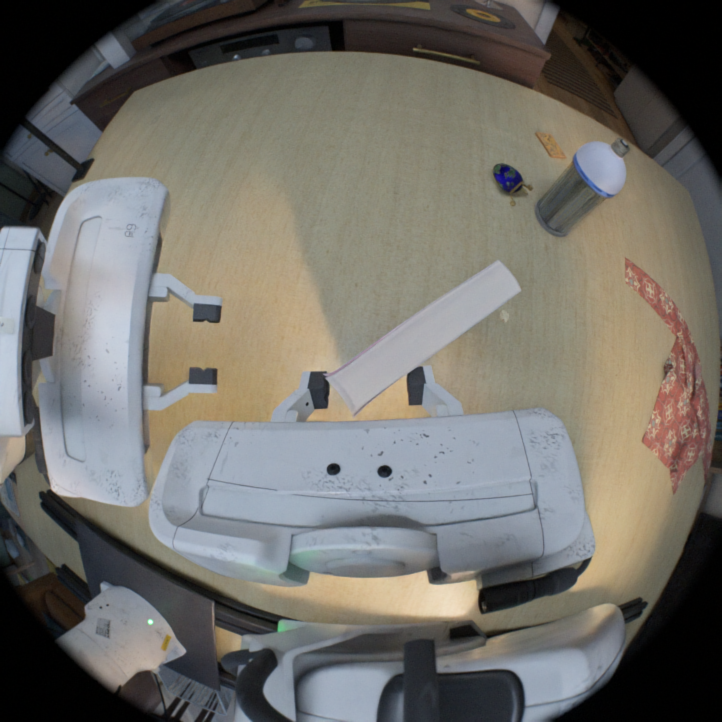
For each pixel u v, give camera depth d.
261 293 0.374
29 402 0.079
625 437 0.329
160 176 0.407
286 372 0.363
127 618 0.241
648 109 0.786
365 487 0.116
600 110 1.153
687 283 0.340
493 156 0.378
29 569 1.052
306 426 0.142
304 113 0.402
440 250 0.367
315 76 0.414
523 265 0.360
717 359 0.318
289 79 0.417
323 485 0.118
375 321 0.363
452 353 0.355
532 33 0.324
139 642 0.219
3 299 0.061
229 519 0.109
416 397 0.176
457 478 0.114
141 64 0.401
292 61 0.425
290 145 0.395
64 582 0.308
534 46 0.315
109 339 0.132
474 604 0.320
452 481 0.113
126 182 0.125
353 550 0.091
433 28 0.365
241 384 0.364
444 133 0.386
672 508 0.302
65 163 0.838
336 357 0.361
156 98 0.445
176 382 0.369
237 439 0.138
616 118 1.142
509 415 0.134
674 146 0.550
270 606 0.334
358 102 0.400
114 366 0.134
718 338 0.322
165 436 0.364
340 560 0.097
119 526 0.355
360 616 0.327
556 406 0.341
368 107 0.397
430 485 0.113
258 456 0.130
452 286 0.362
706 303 0.332
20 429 0.068
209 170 0.400
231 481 0.121
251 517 0.110
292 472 0.123
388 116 0.393
